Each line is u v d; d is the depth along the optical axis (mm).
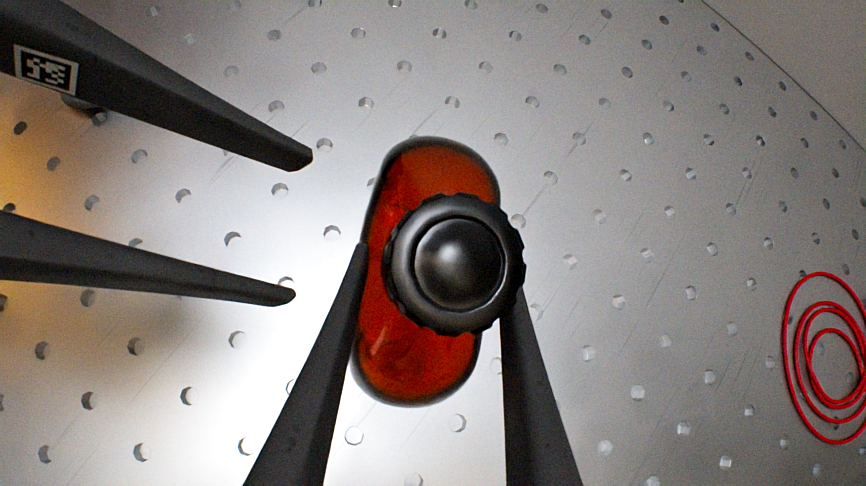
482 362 359
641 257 419
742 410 382
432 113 411
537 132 423
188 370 324
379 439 332
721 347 395
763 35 498
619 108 447
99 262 84
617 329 384
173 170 361
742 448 372
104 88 97
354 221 374
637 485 350
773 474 370
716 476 362
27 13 78
